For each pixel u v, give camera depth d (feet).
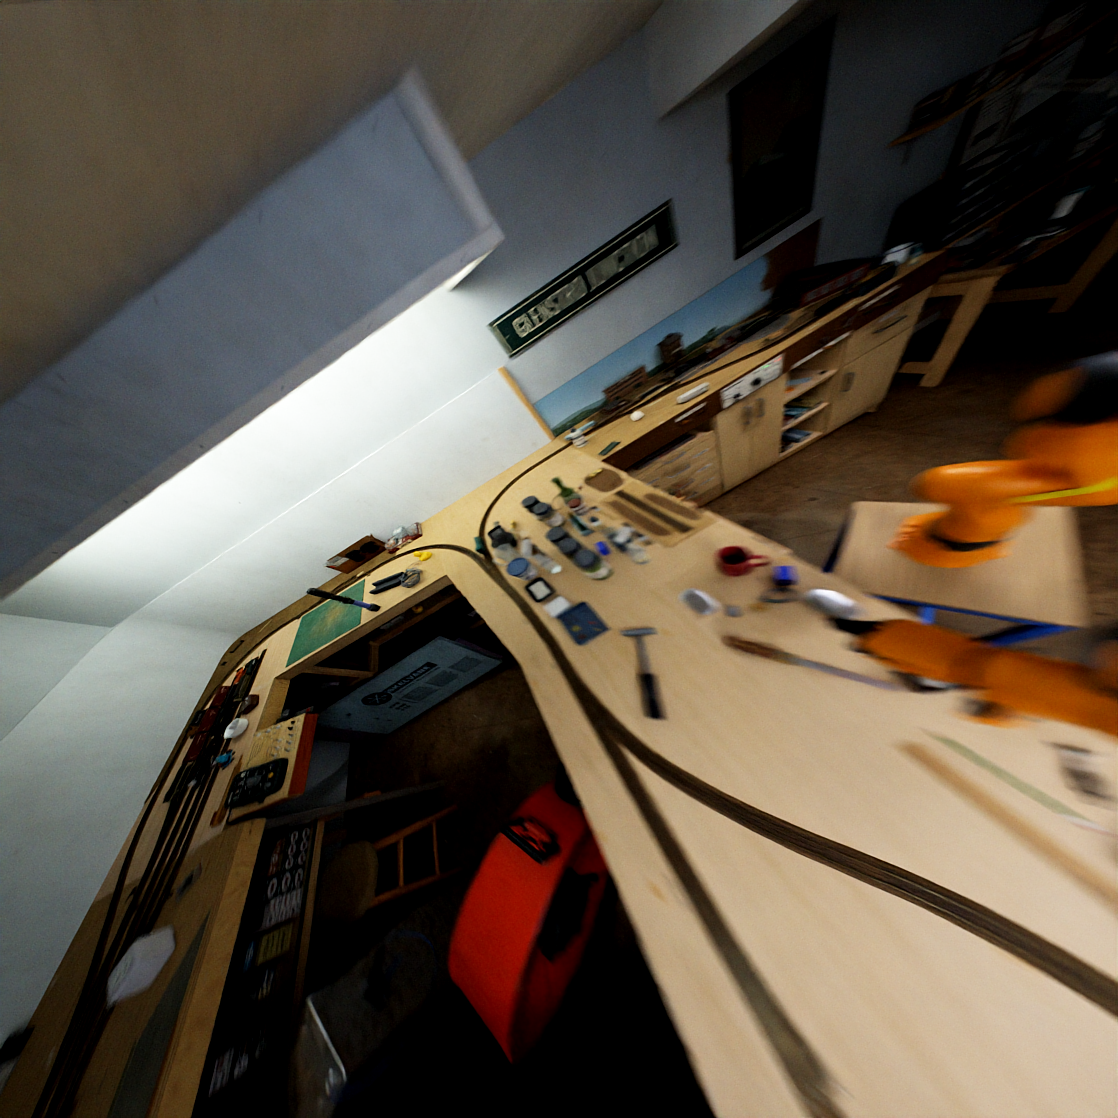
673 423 5.012
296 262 2.124
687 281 5.208
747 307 5.890
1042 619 2.130
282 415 4.570
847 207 5.257
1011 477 1.780
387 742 7.258
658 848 1.936
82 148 1.108
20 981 3.297
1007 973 1.258
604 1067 3.269
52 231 1.301
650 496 3.969
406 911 4.953
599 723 2.540
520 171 3.676
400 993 2.993
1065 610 2.109
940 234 5.114
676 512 3.597
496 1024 2.443
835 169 4.795
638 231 4.442
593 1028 3.455
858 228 5.580
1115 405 1.067
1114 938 1.212
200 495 4.947
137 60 0.991
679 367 5.786
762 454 6.584
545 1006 3.023
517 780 5.452
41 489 2.506
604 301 4.985
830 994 1.395
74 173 1.162
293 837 4.638
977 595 2.355
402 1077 2.741
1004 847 1.431
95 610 5.695
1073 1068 1.110
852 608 2.215
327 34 1.291
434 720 7.056
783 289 5.506
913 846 1.539
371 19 1.352
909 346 7.796
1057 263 6.160
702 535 3.275
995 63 4.543
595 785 2.294
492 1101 3.448
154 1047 2.501
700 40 3.017
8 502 2.492
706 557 3.087
